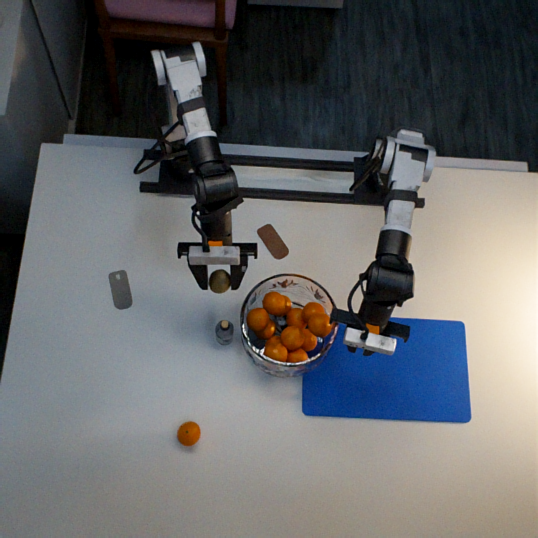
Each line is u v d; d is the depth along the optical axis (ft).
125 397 5.008
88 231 5.444
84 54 8.895
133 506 4.751
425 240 5.594
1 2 6.038
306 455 4.941
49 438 4.875
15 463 4.803
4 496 4.724
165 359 5.123
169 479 4.827
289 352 4.951
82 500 4.745
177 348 5.158
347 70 9.055
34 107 6.751
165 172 5.570
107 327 5.182
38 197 5.521
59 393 4.989
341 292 5.393
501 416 5.125
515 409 5.150
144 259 5.390
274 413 5.032
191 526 4.728
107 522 4.705
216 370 5.117
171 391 5.043
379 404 5.090
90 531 4.679
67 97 7.838
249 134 8.626
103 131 8.516
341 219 5.614
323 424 5.025
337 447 4.974
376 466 4.943
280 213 5.600
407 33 9.326
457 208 5.714
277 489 4.847
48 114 7.273
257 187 5.671
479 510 4.880
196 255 4.170
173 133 5.018
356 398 5.096
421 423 5.071
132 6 7.332
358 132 8.732
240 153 5.784
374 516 4.823
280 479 4.872
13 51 5.867
